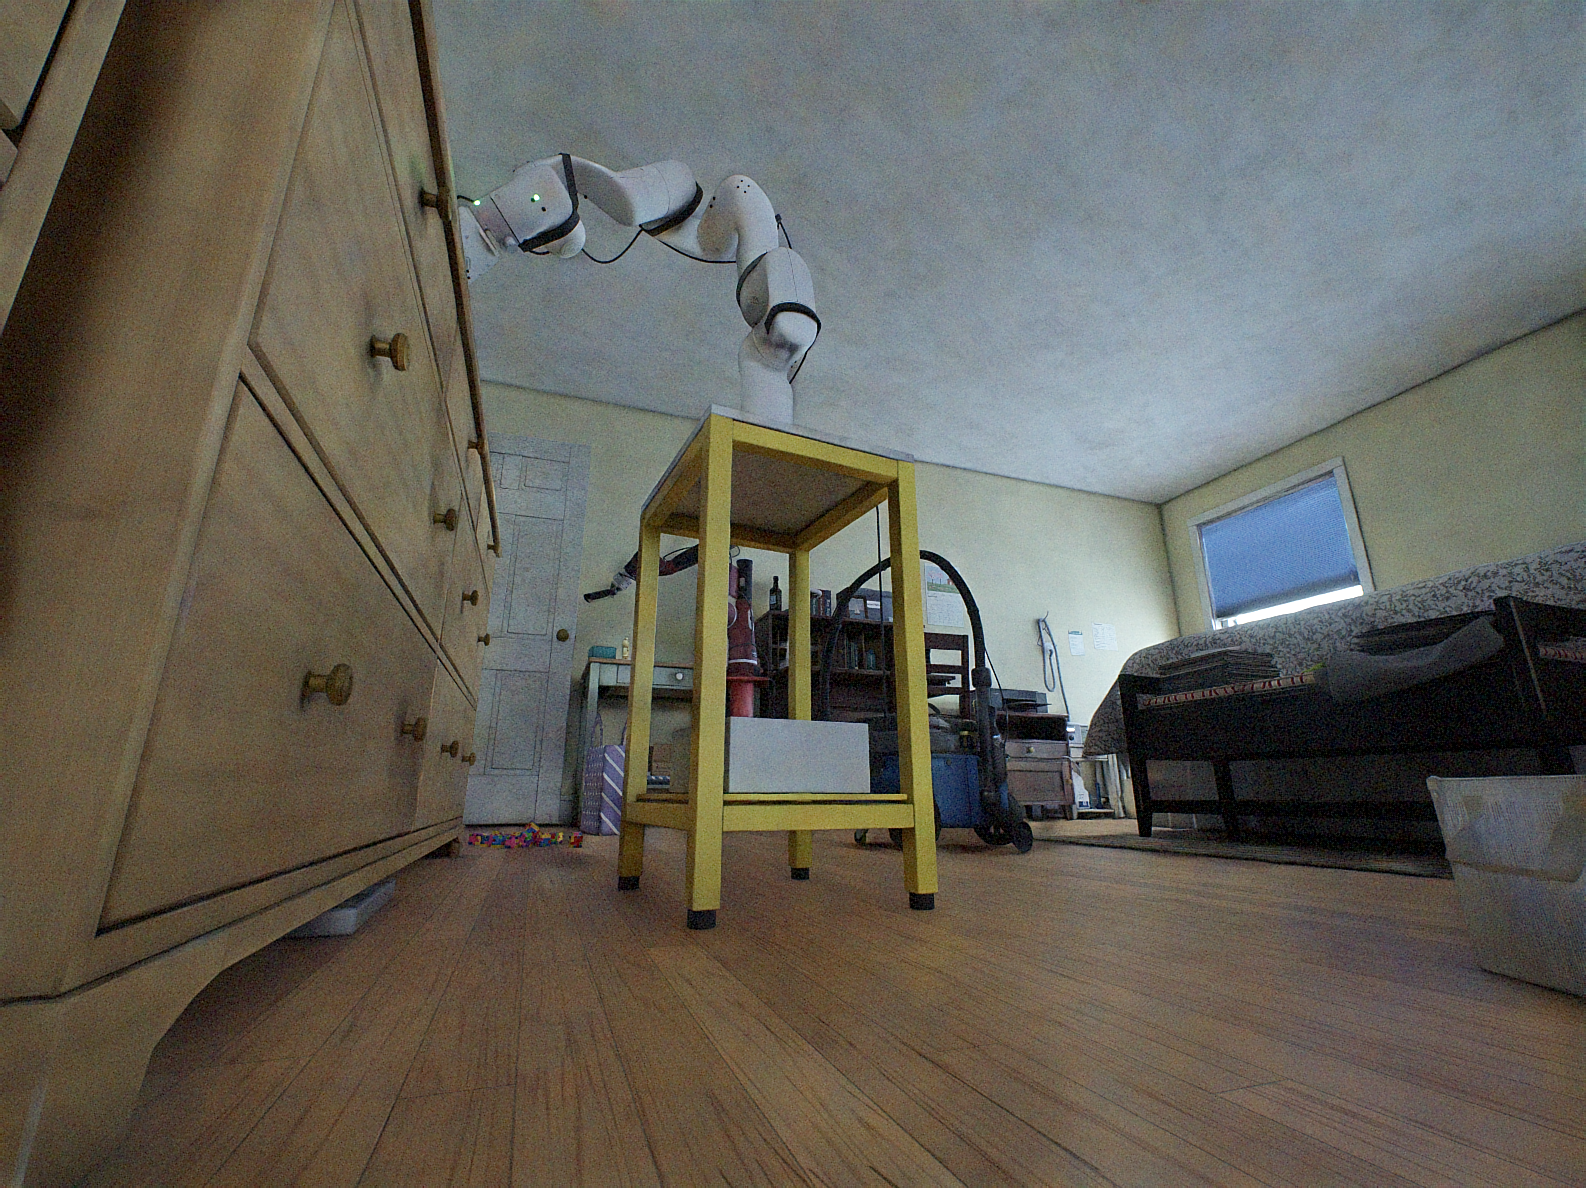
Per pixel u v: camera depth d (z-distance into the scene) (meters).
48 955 0.258
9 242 0.227
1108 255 2.995
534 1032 0.443
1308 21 2.087
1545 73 2.237
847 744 0.985
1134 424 4.364
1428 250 2.966
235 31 0.377
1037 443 4.602
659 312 3.353
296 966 0.610
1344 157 2.533
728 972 0.592
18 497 0.291
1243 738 2.025
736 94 2.307
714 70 2.231
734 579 3.276
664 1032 0.443
